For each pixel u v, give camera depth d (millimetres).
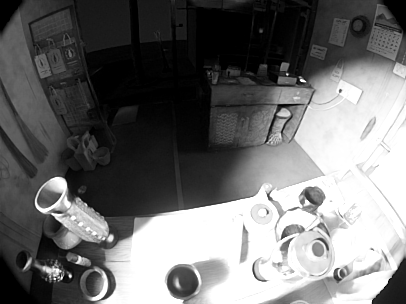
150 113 2580
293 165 1696
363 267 251
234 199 1369
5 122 681
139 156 1772
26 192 848
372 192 402
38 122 1091
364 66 888
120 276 306
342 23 938
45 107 1192
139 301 263
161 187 1454
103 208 1224
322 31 1215
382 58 691
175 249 382
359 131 1079
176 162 1716
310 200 462
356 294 172
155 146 1918
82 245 351
